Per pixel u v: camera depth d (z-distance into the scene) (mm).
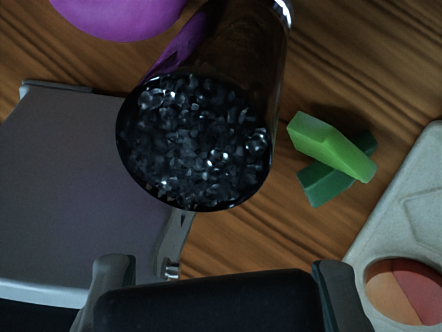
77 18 541
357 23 546
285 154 608
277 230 644
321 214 629
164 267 487
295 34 558
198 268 679
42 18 588
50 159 534
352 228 630
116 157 538
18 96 626
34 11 587
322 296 272
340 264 286
